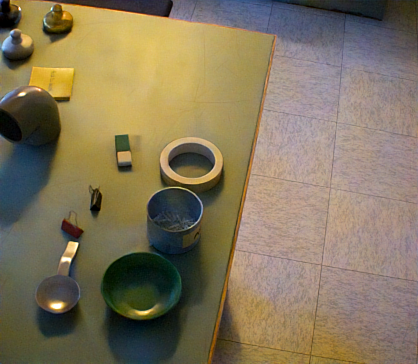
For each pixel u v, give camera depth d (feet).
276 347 6.439
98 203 3.671
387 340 6.518
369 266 7.041
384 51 9.166
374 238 7.261
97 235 3.575
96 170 3.840
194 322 3.292
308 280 6.911
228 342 6.453
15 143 3.774
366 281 6.928
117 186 3.778
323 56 9.024
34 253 3.487
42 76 4.247
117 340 3.213
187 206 3.617
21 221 3.604
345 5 9.526
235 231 3.641
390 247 7.197
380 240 7.248
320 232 7.281
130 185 3.786
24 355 3.136
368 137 8.161
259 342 6.466
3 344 3.163
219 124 4.096
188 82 4.305
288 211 7.433
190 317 3.308
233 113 4.157
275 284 6.868
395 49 9.209
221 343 6.444
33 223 3.600
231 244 3.580
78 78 4.287
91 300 3.338
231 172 3.874
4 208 3.650
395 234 7.304
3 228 3.571
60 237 3.555
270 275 6.930
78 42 4.500
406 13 9.742
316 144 8.049
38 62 4.366
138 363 3.146
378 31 9.430
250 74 4.376
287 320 6.623
